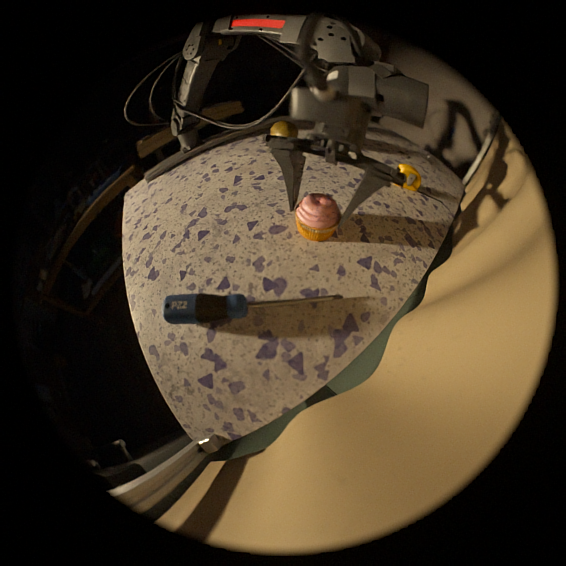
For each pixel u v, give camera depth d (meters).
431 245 0.227
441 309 0.105
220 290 0.204
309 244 0.226
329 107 0.062
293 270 0.212
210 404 0.151
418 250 0.223
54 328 0.636
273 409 0.151
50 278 0.285
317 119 0.073
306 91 0.056
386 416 0.075
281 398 0.156
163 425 0.627
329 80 0.081
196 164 0.340
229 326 0.187
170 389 0.155
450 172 0.393
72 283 1.052
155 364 0.166
